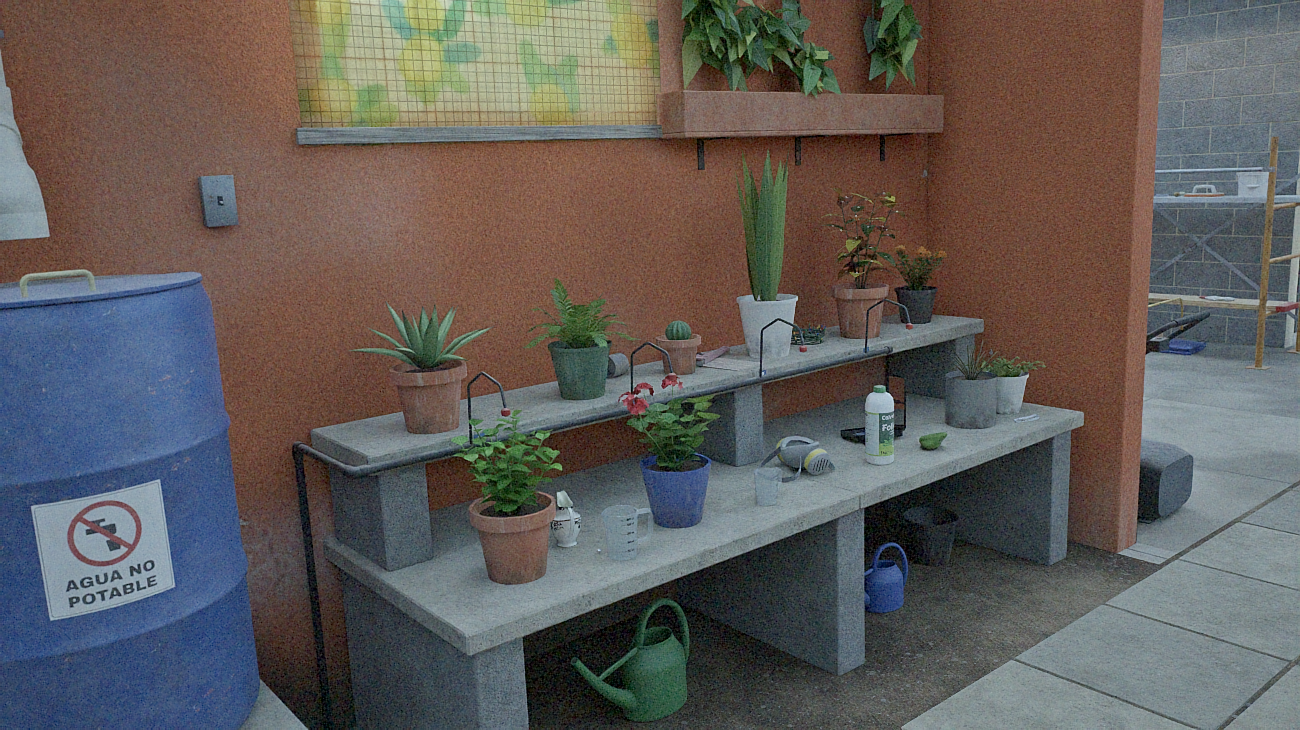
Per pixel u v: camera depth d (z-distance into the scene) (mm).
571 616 2229
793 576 3005
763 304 3208
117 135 2232
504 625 2117
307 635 2656
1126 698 2732
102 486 1692
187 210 2343
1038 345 3843
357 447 2396
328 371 2605
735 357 3311
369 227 2628
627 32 3067
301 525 2609
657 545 2506
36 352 1612
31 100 2122
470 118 2762
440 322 2792
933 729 2626
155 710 1792
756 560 3121
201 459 1853
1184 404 5828
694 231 3345
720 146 3373
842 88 3722
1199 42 7395
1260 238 7283
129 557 1732
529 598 2226
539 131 2883
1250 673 2833
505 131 2813
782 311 3228
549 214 2976
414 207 2702
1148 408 5774
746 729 2672
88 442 1670
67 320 1634
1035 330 3843
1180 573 3516
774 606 3090
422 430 2489
